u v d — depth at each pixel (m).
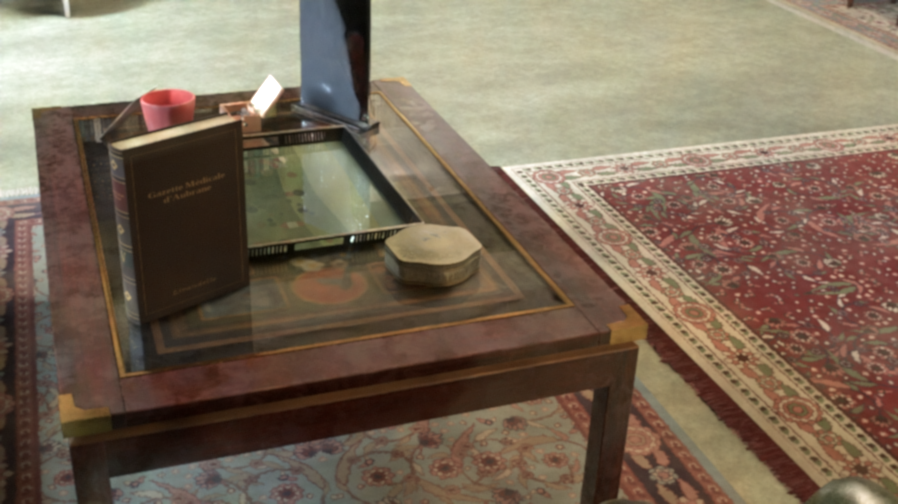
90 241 1.874
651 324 2.613
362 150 2.202
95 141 2.287
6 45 4.334
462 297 1.772
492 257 1.898
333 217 1.985
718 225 3.107
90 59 4.213
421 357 1.597
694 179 3.390
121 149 1.519
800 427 2.268
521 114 3.854
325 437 1.590
